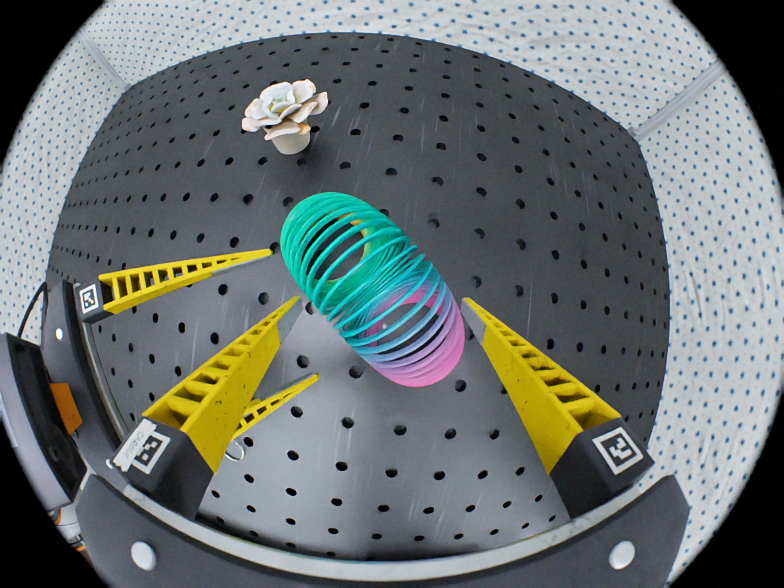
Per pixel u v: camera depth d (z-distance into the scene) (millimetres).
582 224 271
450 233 255
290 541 198
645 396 246
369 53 291
